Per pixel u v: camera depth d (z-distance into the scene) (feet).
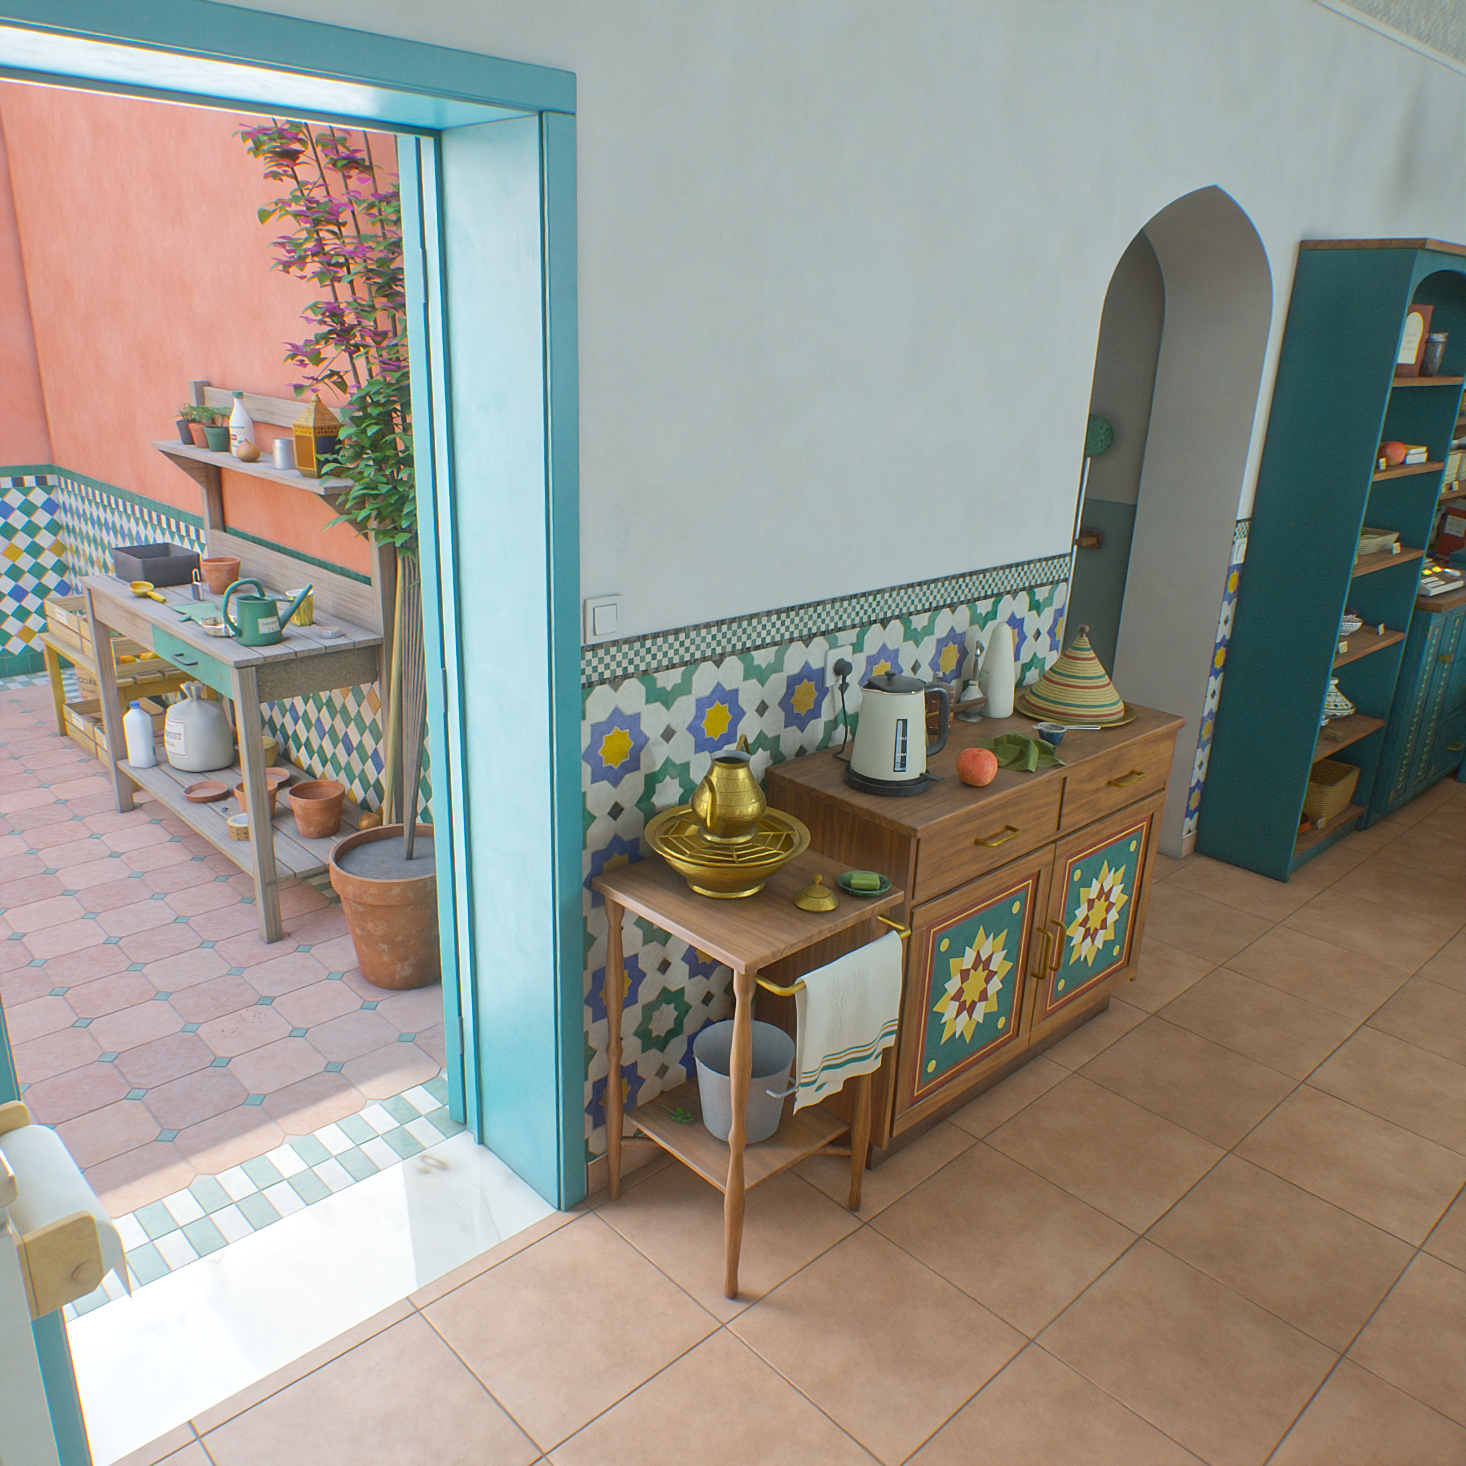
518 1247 7.850
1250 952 11.928
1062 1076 9.845
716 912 7.120
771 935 6.877
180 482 14.952
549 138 5.960
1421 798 16.096
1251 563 12.982
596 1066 8.053
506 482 6.807
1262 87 10.671
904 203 7.902
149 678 14.531
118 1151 8.600
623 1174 8.521
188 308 13.649
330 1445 6.445
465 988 8.501
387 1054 9.820
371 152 10.155
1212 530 12.880
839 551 8.382
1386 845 14.567
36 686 18.663
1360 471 11.999
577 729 7.105
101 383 16.325
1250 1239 8.145
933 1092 8.639
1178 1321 7.450
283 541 13.084
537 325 6.294
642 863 7.720
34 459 18.514
